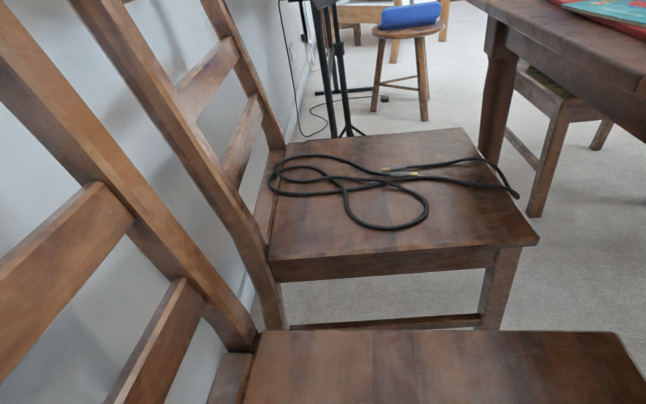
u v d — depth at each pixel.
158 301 0.653
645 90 0.338
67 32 0.507
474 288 1.054
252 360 0.466
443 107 2.088
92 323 0.499
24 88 0.255
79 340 0.476
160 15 0.757
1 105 0.404
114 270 0.551
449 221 0.634
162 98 0.430
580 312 0.958
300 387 0.427
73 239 0.269
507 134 1.381
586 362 0.417
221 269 0.936
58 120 0.270
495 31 0.834
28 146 0.430
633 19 0.442
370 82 2.550
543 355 0.428
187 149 0.475
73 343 0.466
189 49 0.874
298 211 0.702
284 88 1.965
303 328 0.779
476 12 4.018
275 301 0.685
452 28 3.556
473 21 3.697
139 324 0.596
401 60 2.890
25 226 0.417
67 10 0.512
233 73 1.171
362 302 1.055
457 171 0.756
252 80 0.807
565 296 1.001
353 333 0.477
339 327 0.772
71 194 0.485
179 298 0.364
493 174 0.735
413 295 1.057
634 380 0.398
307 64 2.879
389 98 2.279
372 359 0.445
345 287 1.106
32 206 0.428
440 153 0.821
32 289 0.236
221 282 0.419
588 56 0.414
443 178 0.730
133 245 0.600
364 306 1.043
